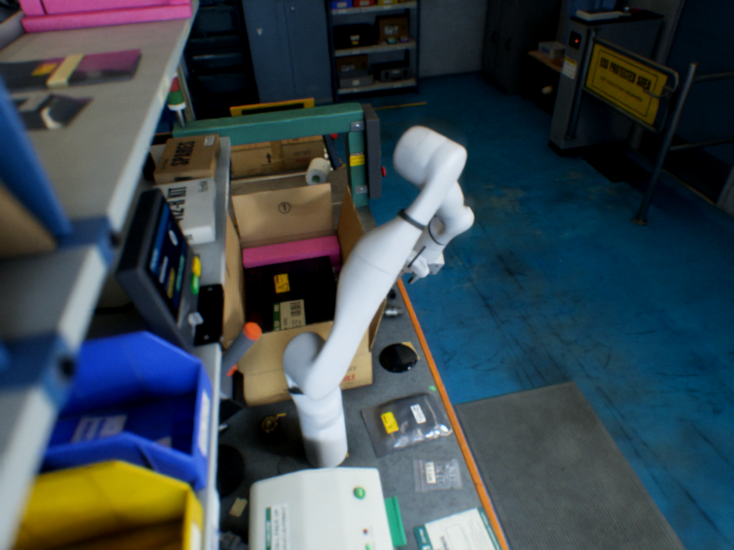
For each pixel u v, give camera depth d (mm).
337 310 857
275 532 810
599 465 1939
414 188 3707
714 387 2205
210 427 644
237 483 1039
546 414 2128
